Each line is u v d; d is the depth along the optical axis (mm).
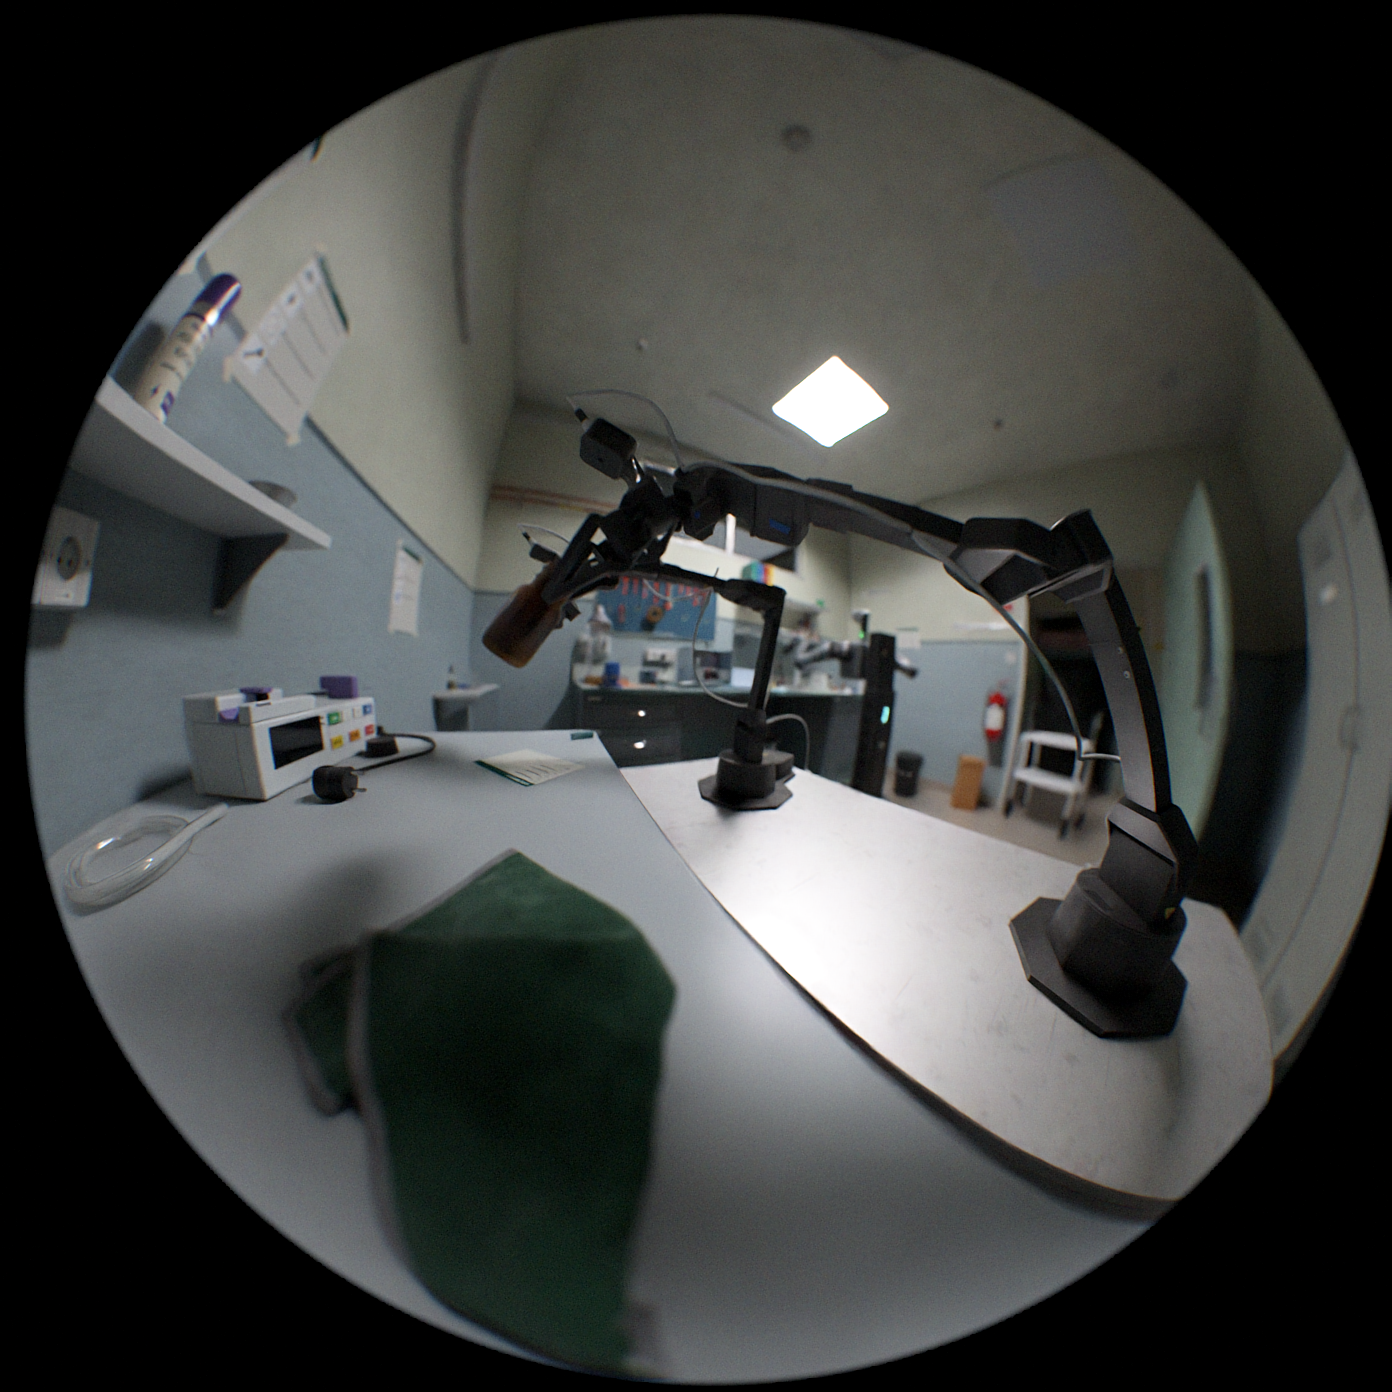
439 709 1087
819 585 3033
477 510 1318
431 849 172
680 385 1450
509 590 1647
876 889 313
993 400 1029
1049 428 1002
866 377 1206
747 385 1429
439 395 558
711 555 2349
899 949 216
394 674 703
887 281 589
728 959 128
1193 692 523
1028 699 2716
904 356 982
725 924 154
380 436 385
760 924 268
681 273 693
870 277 594
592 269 623
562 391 1405
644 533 203
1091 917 125
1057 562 122
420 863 153
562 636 1863
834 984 189
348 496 356
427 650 953
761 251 567
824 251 521
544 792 313
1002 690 1930
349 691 306
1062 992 107
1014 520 134
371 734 340
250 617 183
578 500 1731
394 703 706
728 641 2526
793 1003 101
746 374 1338
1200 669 474
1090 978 100
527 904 133
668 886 186
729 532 2464
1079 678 4021
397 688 725
